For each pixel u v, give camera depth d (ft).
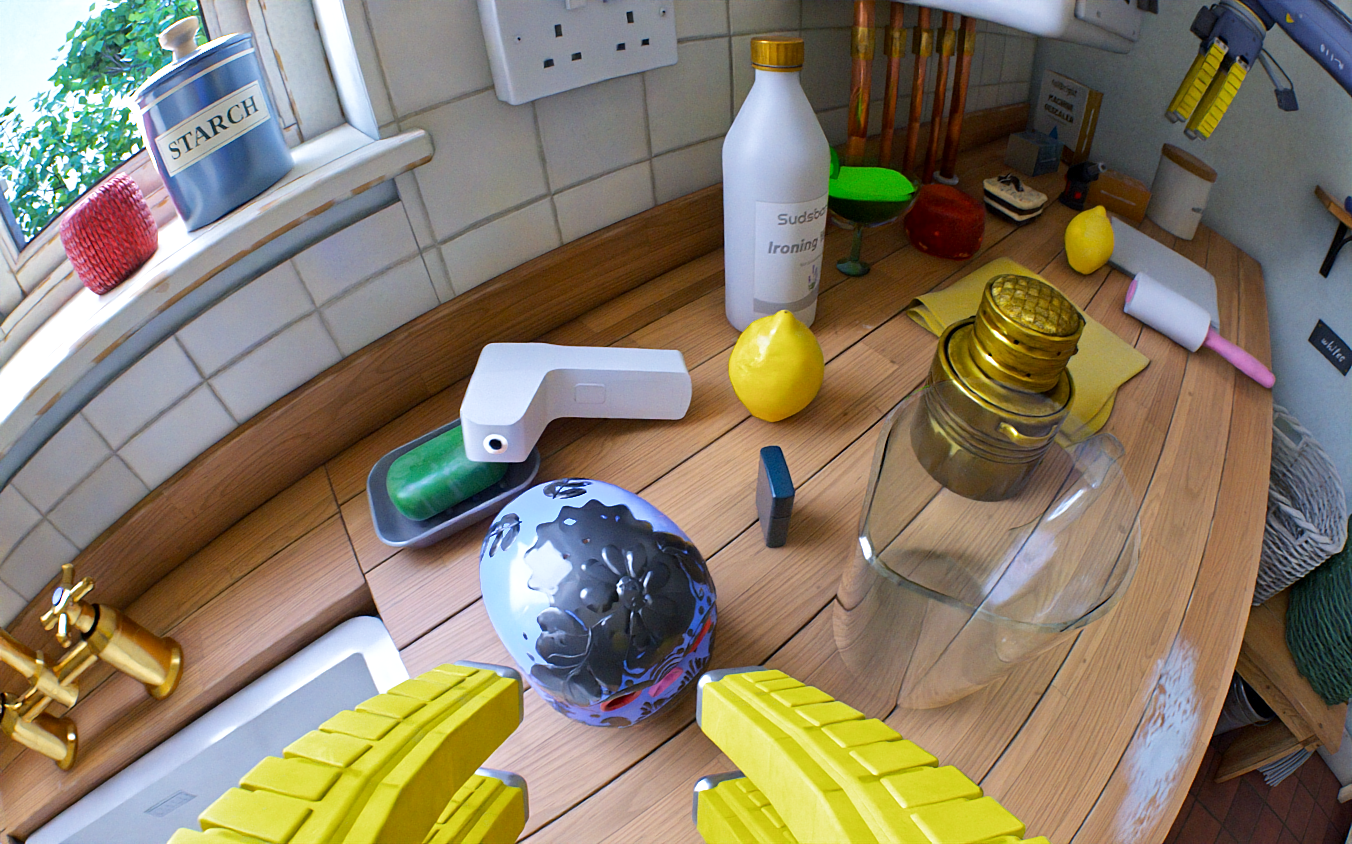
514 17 0.885
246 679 0.950
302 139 1.222
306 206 0.885
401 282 1.218
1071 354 0.838
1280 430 2.112
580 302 1.583
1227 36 0.679
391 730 0.251
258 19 0.893
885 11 1.594
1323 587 1.479
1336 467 1.675
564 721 0.859
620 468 1.221
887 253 1.756
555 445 1.282
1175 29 1.535
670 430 1.284
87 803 0.632
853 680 0.864
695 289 1.664
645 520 0.715
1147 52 1.815
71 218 0.605
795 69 0.971
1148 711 0.693
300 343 1.118
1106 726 0.703
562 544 0.670
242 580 1.071
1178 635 0.774
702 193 1.635
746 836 0.311
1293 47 0.835
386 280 1.187
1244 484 0.968
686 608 0.652
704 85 1.403
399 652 0.972
